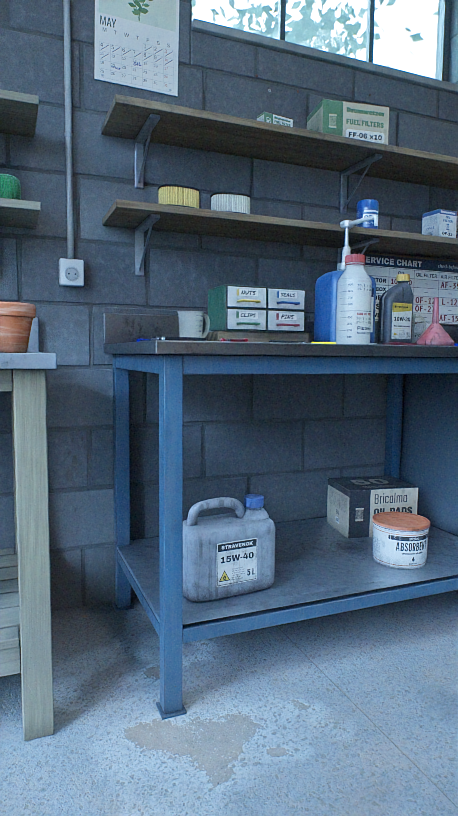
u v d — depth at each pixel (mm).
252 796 1066
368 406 2226
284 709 1330
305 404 2115
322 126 1820
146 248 1738
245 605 1395
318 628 1728
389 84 2126
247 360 1294
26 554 1174
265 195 1975
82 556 1851
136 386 1862
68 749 1188
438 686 1429
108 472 1853
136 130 1706
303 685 1428
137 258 1811
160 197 1634
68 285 1719
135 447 1880
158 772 1125
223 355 1271
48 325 1738
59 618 1776
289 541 1879
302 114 2000
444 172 2066
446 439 2011
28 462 1158
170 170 1838
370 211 1881
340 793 1076
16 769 1129
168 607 1275
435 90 2210
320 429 2150
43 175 1693
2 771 1123
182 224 1743
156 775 1117
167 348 1192
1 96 1408
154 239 1840
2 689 1398
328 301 1682
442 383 2022
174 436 1242
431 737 1237
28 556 1176
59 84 1687
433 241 1965
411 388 2177
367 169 1943
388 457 2223
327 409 2154
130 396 1858
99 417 1826
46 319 1735
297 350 1312
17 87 1644
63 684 1422
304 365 1352
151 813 1024
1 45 1618
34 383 1148
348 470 2218
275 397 2064
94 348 1799
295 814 1025
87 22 1701
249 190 1950
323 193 2062
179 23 1805
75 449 1805
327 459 2176
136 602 1897
